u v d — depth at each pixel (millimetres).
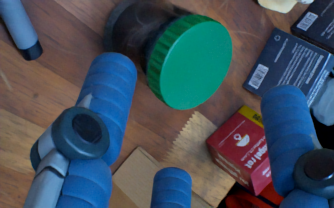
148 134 416
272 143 128
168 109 418
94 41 325
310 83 426
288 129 126
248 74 476
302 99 137
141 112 396
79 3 301
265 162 446
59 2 290
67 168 101
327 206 105
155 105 403
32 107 317
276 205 1809
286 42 452
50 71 313
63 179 98
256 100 512
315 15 479
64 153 103
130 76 134
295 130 125
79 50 320
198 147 481
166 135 435
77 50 319
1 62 283
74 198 94
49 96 323
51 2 286
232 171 480
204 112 457
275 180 120
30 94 311
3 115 304
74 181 98
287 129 126
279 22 467
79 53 322
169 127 432
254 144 459
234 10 410
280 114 132
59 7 292
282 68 450
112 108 119
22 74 299
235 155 458
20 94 305
